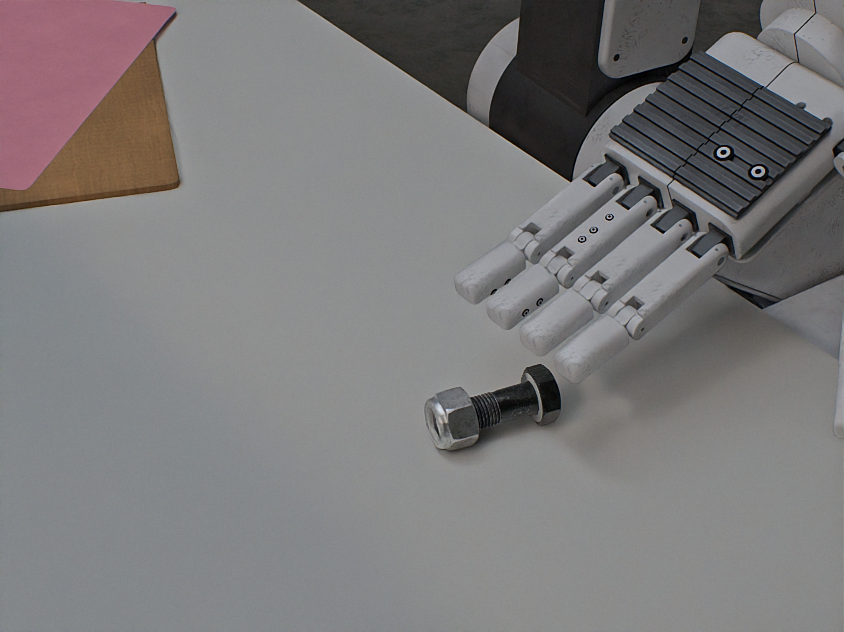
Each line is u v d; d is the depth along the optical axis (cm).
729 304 72.7
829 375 68.6
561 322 63.2
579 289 64.5
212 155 83.6
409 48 261.4
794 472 63.8
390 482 63.7
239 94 88.7
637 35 122.0
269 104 87.8
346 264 75.6
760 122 65.7
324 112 87.0
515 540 61.0
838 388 60.1
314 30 94.7
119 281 74.8
